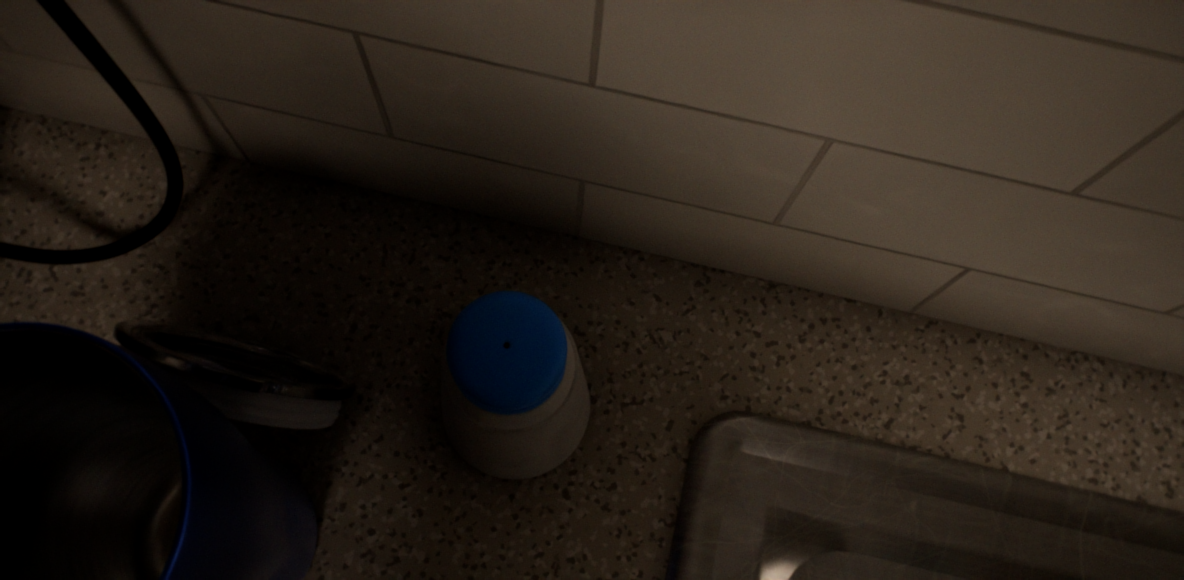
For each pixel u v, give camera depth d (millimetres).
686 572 390
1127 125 255
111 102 403
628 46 273
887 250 369
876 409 417
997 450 415
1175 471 416
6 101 431
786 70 267
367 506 395
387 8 283
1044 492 406
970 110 265
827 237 370
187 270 421
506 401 302
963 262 364
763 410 415
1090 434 419
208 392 327
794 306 429
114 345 233
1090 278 352
